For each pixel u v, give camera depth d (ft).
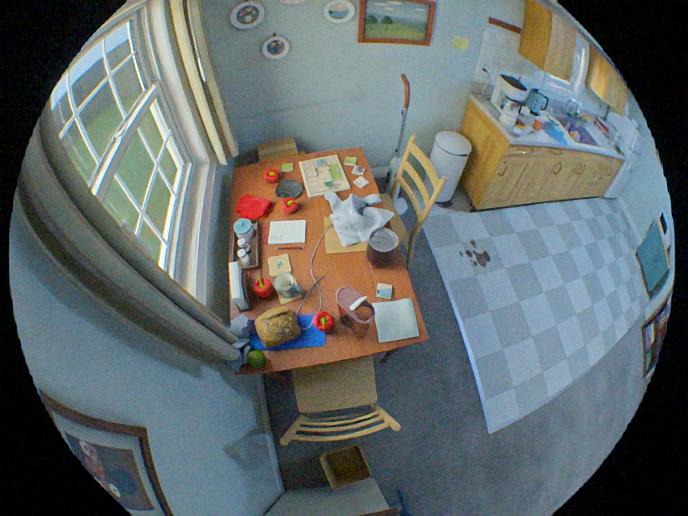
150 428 1.604
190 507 1.450
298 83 5.492
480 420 5.058
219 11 3.484
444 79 5.858
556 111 6.395
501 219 7.796
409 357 5.894
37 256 0.808
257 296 4.012
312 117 6.364
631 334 5.456
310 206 4.832
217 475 2.324
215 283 4.222
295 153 6.160
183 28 2.362
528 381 5.393
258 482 3.393
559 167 6.344
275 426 5.135
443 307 6.461
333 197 4.716
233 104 5.541
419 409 5.302
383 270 4.216
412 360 5.857
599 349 5.495
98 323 1.409
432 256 7.159
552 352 5.690
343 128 6.823
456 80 5.893
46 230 0.781
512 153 5.704
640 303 5.981
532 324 6.125
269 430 4.948
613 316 5.949
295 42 4.604
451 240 7.406
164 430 1.794
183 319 1.929
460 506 3.948
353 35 4.668
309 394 4.211
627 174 6.836
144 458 1.273
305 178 5.116
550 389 5.197
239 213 4.747
